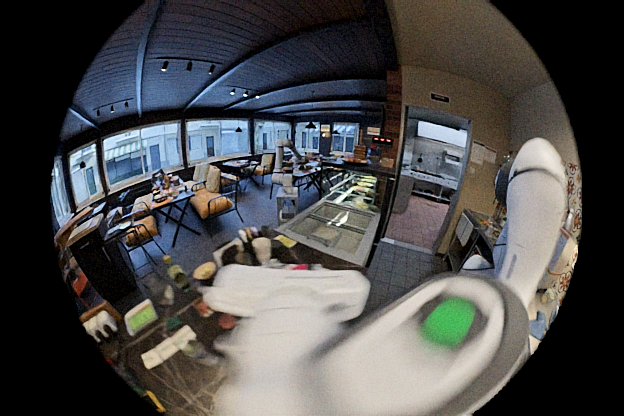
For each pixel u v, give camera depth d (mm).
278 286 152
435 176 3921
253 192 4043
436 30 407
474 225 1107
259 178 5442
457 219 1547
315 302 112
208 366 169
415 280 1475
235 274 171
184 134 3080
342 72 1886
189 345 174
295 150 2478
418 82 1260
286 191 2404
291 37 905
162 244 1611
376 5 350
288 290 152
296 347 60
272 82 2362
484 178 1181
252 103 3894
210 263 536
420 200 4151
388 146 1755
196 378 110
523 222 54
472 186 1318
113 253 499
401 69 1288
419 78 1227
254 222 2618
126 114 1146
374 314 52
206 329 286
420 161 4529
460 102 1059
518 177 63
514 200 70
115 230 605
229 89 2369
